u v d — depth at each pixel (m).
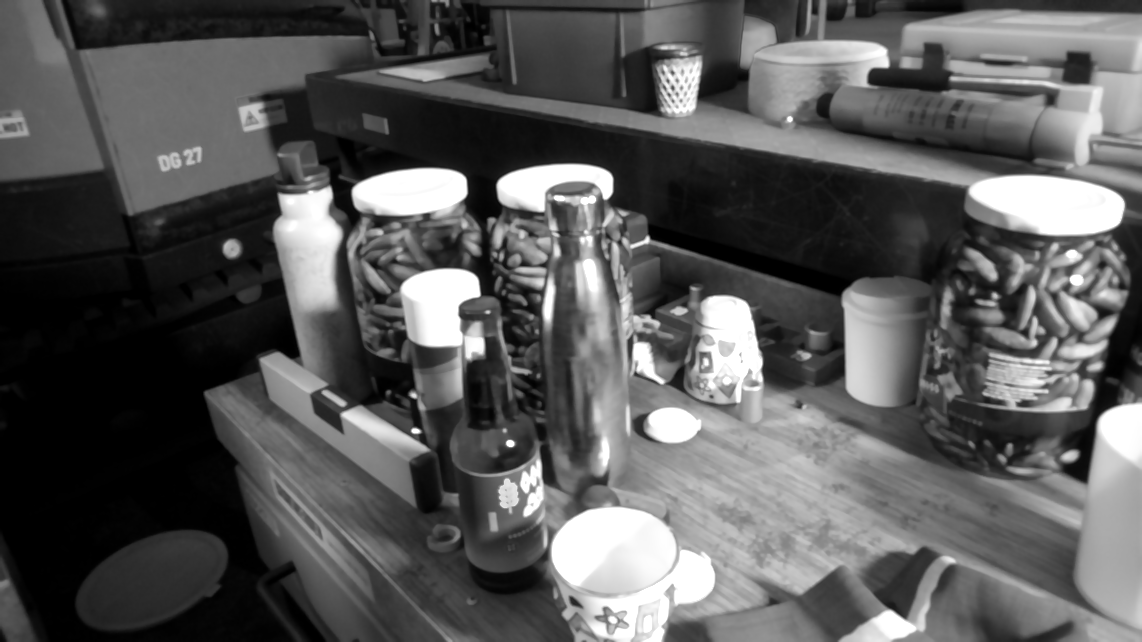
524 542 0.578
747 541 0.630
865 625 0.513
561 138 1.182
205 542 1.913
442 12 9.289
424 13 4.991
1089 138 0.830
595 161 1.142
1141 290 0.677
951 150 0.935
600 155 1.130
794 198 0.909
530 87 1.402
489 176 1.355
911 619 0.533
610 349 0.636
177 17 1.903
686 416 0.772
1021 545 0.608
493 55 1.597
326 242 0.778
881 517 0.646
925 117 0.935
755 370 0.806
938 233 0.795
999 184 0.656
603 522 0.533
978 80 0.897
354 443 0.742
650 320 0.947
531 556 0.586
